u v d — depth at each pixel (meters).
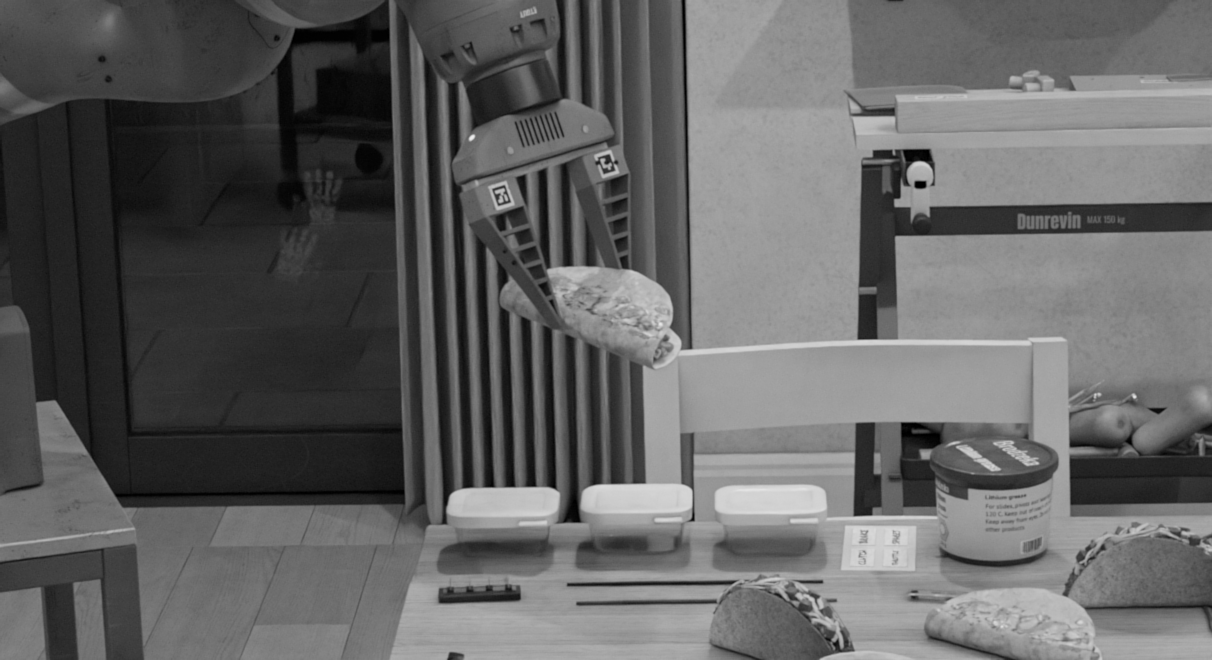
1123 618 2.526
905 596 2.588
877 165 4.244
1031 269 4.874
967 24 4.776
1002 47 4.784
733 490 2.730
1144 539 2.518
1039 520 2.653
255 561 4.965
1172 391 4.918
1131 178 4.831
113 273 5.170
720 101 4.821
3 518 2.810
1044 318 4.894
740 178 4.852
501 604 2.593
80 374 5.205
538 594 2.614
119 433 5.243
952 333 4.905
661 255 5.004
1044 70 4.791
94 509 2.828
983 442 2.711
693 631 2.522
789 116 4.823
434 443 4.990
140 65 2.587
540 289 2.216
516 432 4.992
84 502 2.848
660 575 2.651
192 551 5.019
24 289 5.183
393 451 5.235
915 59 4.793
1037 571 2.638
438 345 5.089
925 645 2.480
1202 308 4.881
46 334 5.202
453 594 2.602
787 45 4.794
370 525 5.121
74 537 2.760
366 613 4.726
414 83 4.877
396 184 4.955
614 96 4.882
